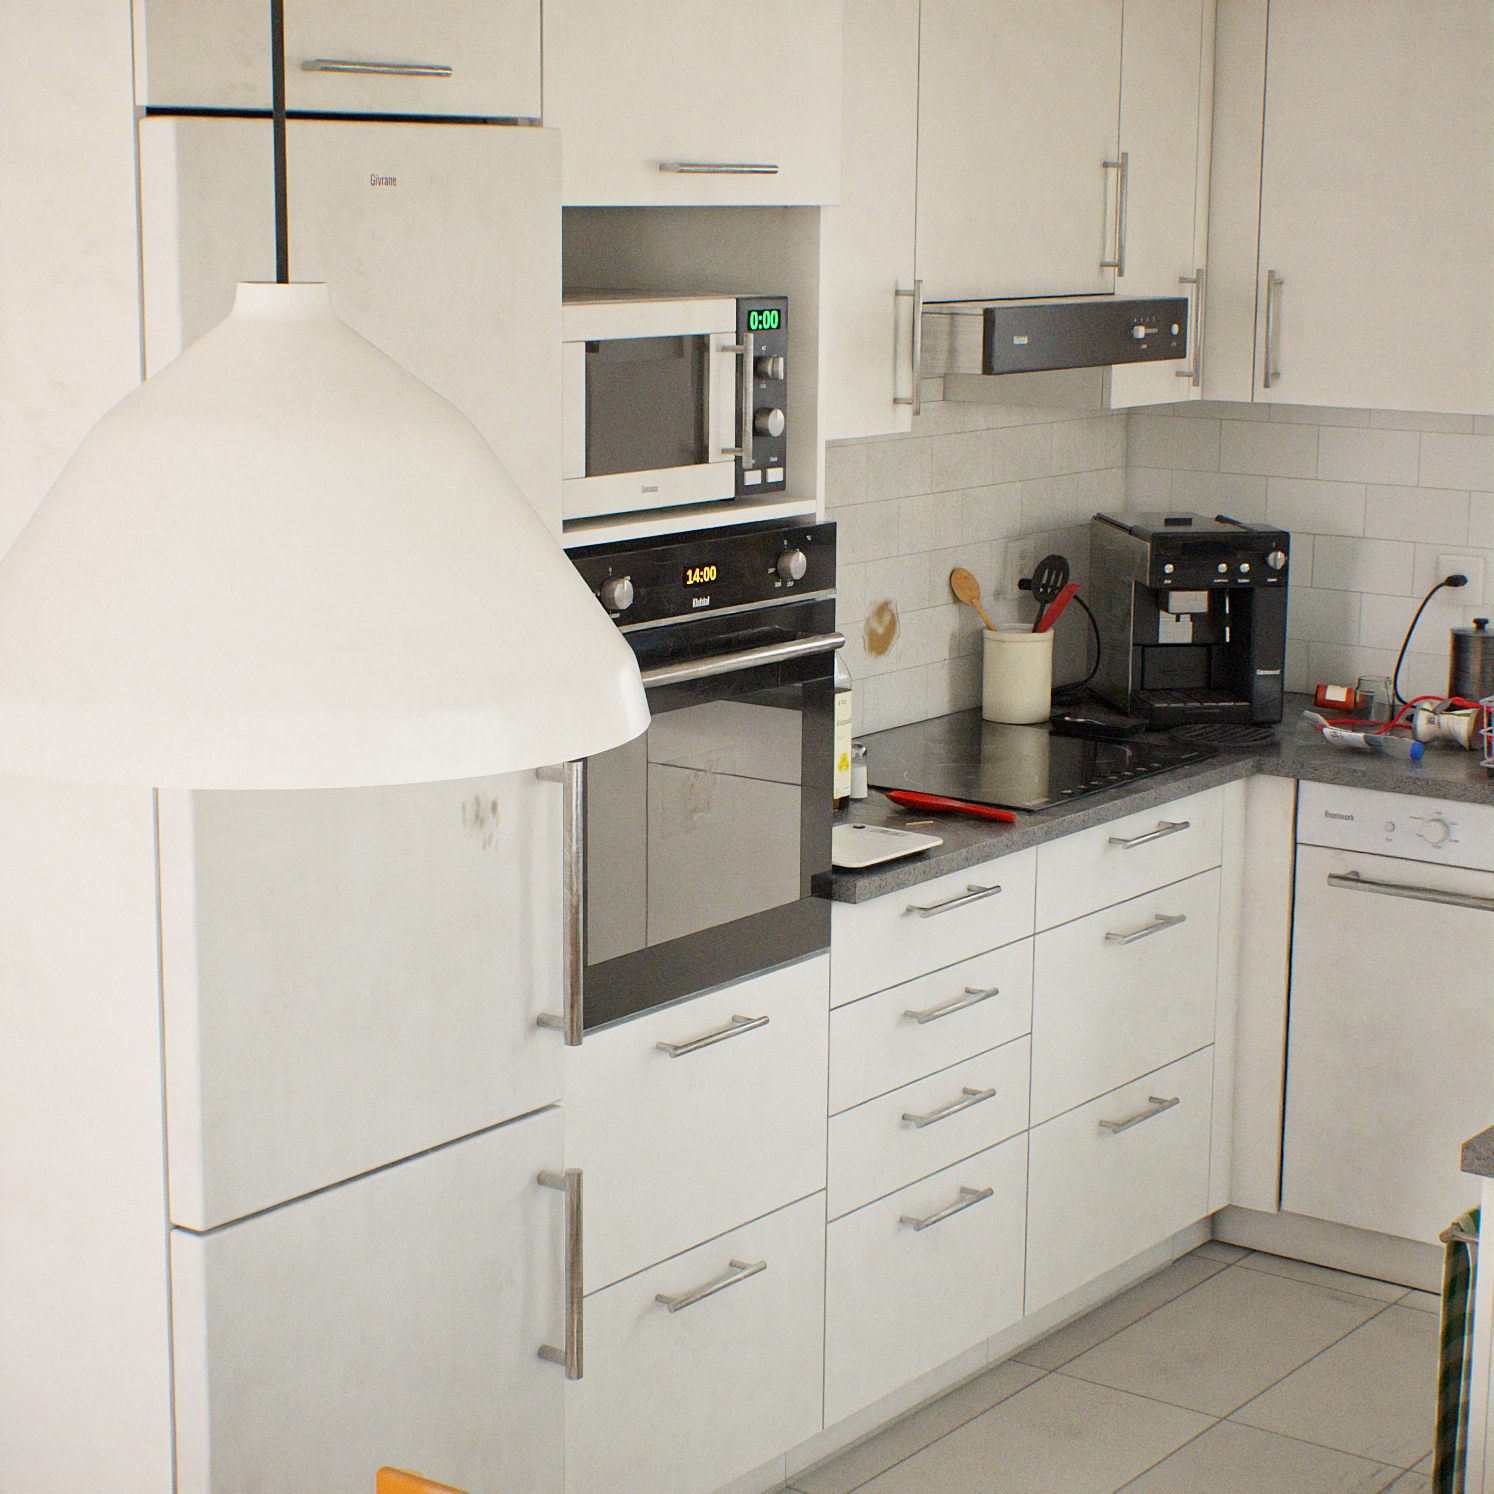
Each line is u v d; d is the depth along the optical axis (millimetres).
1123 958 4797
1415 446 5415
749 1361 4080
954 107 4550
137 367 3028
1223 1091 5142
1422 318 5020
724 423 3835
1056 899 4602
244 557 1364
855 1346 4292
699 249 4056
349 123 3147
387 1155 3386
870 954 4201
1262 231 5170
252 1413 3260
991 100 4630
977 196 4630
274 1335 3273
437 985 3420
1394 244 5030
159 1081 3166
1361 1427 4528
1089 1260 4826
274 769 1331
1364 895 4979
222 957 3141
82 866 3190
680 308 3735
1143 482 5756
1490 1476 3042
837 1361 4258
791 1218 4121
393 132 3199
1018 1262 4642
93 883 3183
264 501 1376
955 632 5351
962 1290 4515
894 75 4412
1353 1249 5154
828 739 4050
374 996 3337
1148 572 5185
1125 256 5015
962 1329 4529
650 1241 3865
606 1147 3766
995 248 4689
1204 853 4980
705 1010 3901
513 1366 3614
